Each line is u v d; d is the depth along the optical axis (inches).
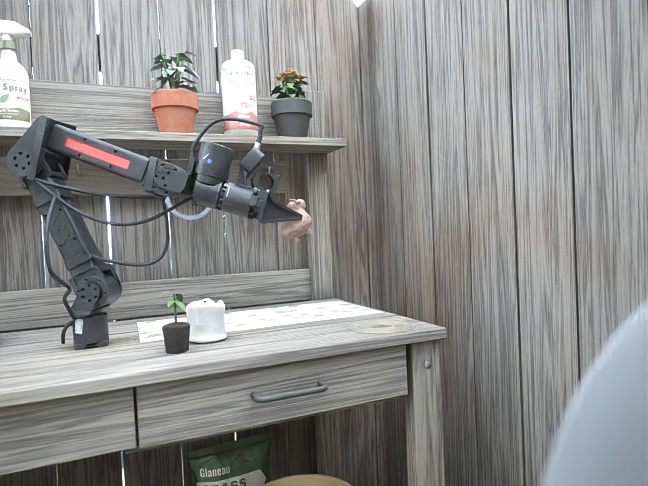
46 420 26.90
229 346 33.51
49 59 46.68
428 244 51.32
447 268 48.66
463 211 45.96
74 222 34.79
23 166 33.79
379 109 59.24
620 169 31.41
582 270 34.38
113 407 28.24
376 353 34.98
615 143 31.63
